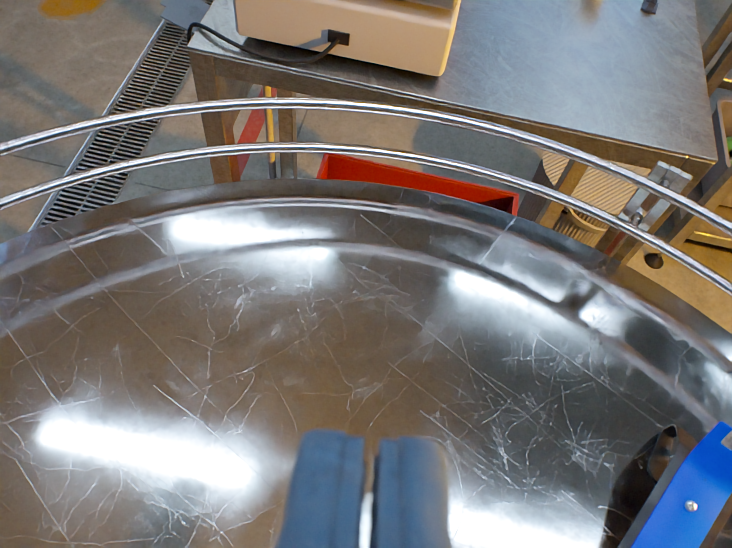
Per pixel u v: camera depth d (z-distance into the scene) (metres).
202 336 0.485
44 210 1.548
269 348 0.484
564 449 0.460
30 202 1.557
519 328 0.512
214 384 0.465
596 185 1.380
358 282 0.523
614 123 0.655
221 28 0.685
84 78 1.808
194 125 1.743
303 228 0.549
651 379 0.497
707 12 2.255
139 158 0.531
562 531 0.428
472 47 0.703
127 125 1.735
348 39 0.633
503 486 0.442
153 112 0.489
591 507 0.439
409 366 0.486
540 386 0.486
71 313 0.486
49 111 1.727
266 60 0.663
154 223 0.538
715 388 0.497
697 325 0.528
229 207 0.554
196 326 0.489
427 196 0.580
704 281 1.597
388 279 0.527
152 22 1.968
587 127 0.648
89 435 0.437
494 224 0.569
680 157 0.646
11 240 0.517
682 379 0.499
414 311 0.513
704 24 2.213
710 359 0.511
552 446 0.460
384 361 0.486
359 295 0.517
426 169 1.726
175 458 0.433
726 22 1.407
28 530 0.401
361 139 1.767
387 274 0.530
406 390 0.475
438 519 0.085
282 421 0.454
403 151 0.561
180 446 0.438
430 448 0.100
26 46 1.862
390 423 0.460
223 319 0.494
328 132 1.771
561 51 0.713
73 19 1.945
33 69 1.811
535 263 0.549
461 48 0.700
